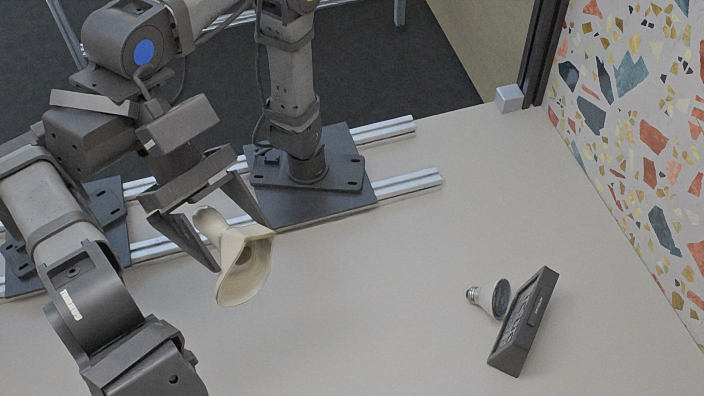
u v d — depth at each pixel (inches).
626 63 38.36
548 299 36.43
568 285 40.94
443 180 45.99
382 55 107.92
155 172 28.14
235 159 28.69
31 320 40.44
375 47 109.10
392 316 40.00
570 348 38.52
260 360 38.56
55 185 24.46
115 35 24.78
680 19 33.13
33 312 40.76
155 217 29.60
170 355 18.82
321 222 44.17
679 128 35.27
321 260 42.44
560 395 36.91
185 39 26.73
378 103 101.58
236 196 29.94
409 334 39.29
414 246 42.88
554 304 40.21
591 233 43.13
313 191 43.90
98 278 20.78
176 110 25.25
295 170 43.07
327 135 46.78
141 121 27.28
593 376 37.51
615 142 41.50
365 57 107.74
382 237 43.35
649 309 39.86
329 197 43.57
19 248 41.01
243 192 29.04
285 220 42.58
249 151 46.08
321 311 40.31
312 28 35.19
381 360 38.38
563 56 45.03
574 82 44.48
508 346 35.24
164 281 41.81
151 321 21.31
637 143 39.27
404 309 40.26
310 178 43.49
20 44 111.73
